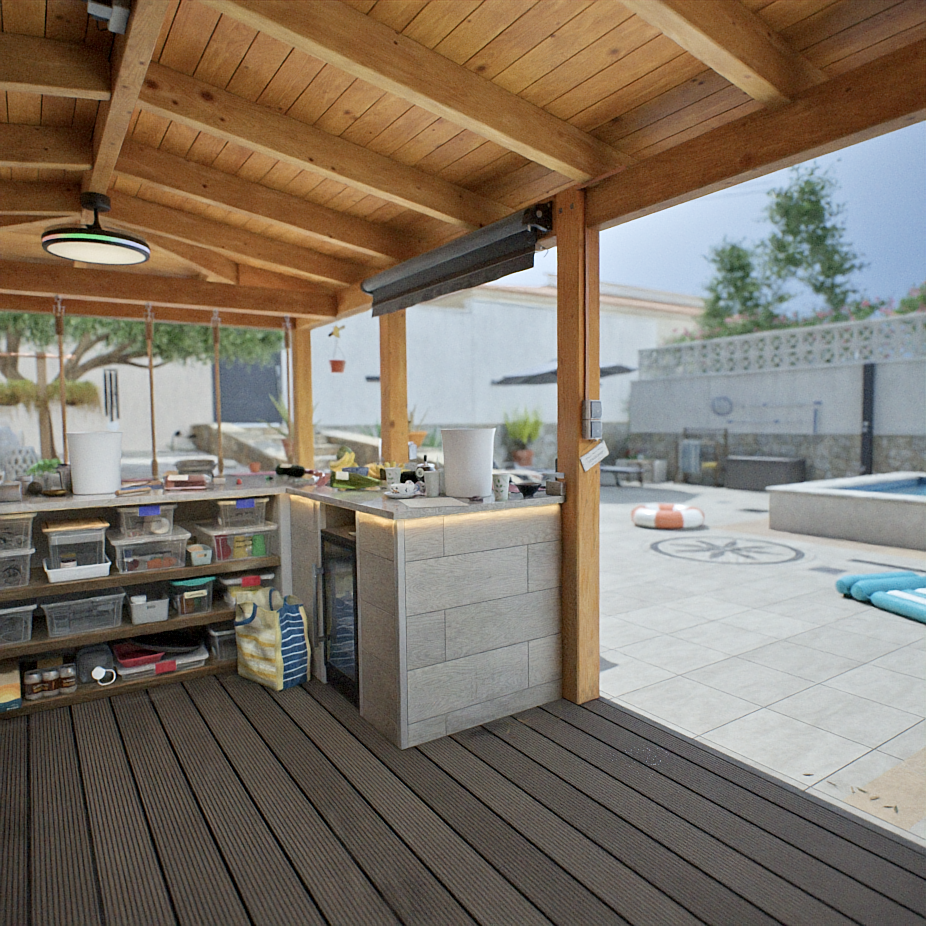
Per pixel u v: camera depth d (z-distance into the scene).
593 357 2.867
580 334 2.818
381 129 2.802
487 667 2.741
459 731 2.678
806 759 2.427
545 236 2.957
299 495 3.268
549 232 2.933
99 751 2.545
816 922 1.641
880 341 10.191
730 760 2.426
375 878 1.818
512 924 1.646
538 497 2.847
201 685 3.180
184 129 2.999
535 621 2.877
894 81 1.799
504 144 2.491
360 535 2.754
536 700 2.900
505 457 14.830
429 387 13.969
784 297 13.008
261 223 4.109
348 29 2.067
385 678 2.613
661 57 2.144
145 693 3.093
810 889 1.757
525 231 3.008
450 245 3.404
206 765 2.435
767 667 3.330
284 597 3.202
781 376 11.505
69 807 2.173
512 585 2.796
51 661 3.058
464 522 2.645
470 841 1.974
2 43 2.229
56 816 2.124
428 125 2.727
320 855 1.917
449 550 2.610
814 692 3.020
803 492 7.133
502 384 13.274
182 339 8.368
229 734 2.673
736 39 1.868
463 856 1.906
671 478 13.526
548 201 2.910
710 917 1.663
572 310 2.829
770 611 4.299
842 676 3.203
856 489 8.009
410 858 1.900
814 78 2.099
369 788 2.268
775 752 2.480
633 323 17.369
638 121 2.525
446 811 2.128
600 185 2.717
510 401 15.195
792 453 11.363
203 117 2.593
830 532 6.939
